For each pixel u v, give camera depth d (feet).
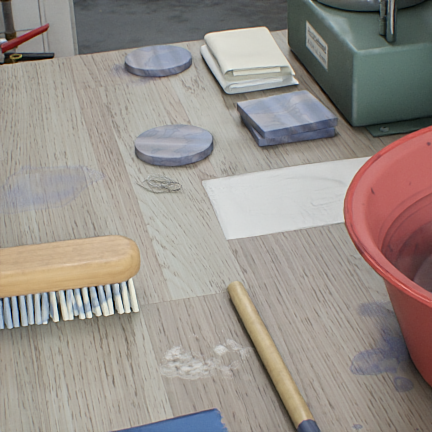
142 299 3.068
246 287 3.090
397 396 2.654
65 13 8.790
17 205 3.568
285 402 2.611
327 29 4.007
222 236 3.332
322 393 2.679
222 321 2.958
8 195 3.629
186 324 2.955
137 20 12.856
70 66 4.553
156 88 4.311
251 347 2.852
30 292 2.929
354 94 3.829
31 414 2.673
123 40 12.332
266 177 3.621
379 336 2.862
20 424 2.643
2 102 4.278
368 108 3.859
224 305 3.021
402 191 2.910
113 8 13.255
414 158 2.939
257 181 3.601
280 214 3.414
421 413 2.597
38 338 2.938
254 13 12.839
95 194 3.602
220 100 4.181
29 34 8.134
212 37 4.470
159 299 3.063
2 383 2.782
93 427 2.619
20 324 2.998
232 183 3.599
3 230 3.436
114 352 2.867
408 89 3.854
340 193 3.506
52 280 2.918
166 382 2.749
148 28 12.611
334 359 2.791
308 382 2.718
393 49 3.777
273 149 3.807
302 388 2.700
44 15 8.793
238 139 3.889
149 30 12.555
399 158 2.901
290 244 3.272
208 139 3.831
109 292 2.987
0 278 2.903
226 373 2.766
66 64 4.574
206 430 2.586
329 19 4.035
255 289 3.079
